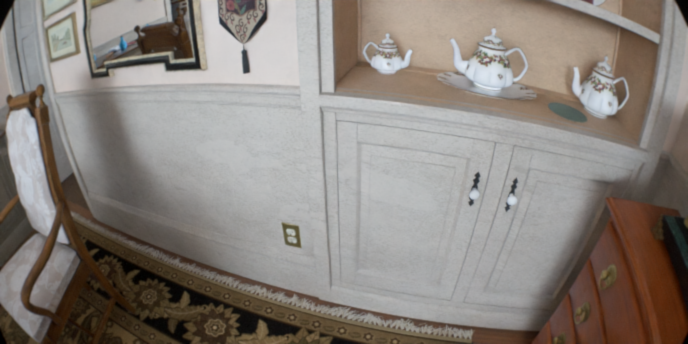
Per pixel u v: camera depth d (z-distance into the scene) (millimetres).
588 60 882
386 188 1015
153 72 1030
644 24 588
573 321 706
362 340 1216
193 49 912
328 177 1050
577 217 868
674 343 277
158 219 1489
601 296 580
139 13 892
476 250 1045
